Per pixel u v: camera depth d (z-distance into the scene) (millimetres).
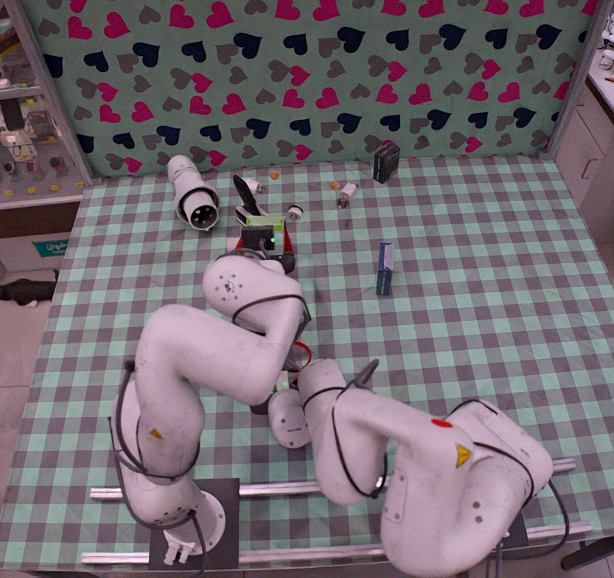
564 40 1358
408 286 1390
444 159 1677
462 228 1502
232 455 1140
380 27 1324
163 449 664
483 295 1365
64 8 1225
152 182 1659
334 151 1647
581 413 1163
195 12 1265
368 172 1650
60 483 1106
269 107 1506
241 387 631
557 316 1319
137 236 1526
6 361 2135
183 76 1408
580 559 1479
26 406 1217
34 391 1240
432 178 1627
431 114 1549
